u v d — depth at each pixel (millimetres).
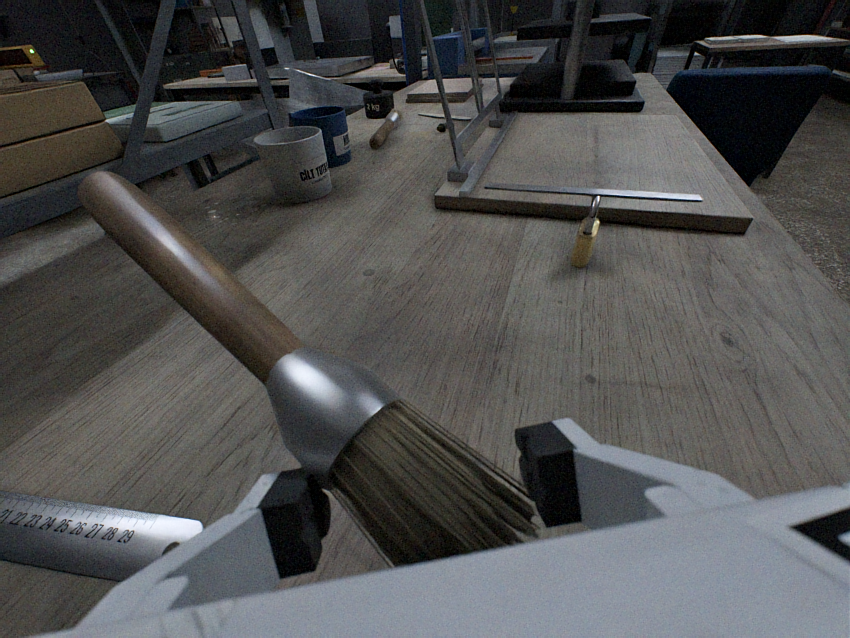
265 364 98
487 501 73
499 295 305
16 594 162
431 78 1395
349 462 79
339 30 2215
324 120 554
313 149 465
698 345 246
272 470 199
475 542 73
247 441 214
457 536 68
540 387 229
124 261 401
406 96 1086
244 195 534
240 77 1965
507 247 365
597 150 522
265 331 103
